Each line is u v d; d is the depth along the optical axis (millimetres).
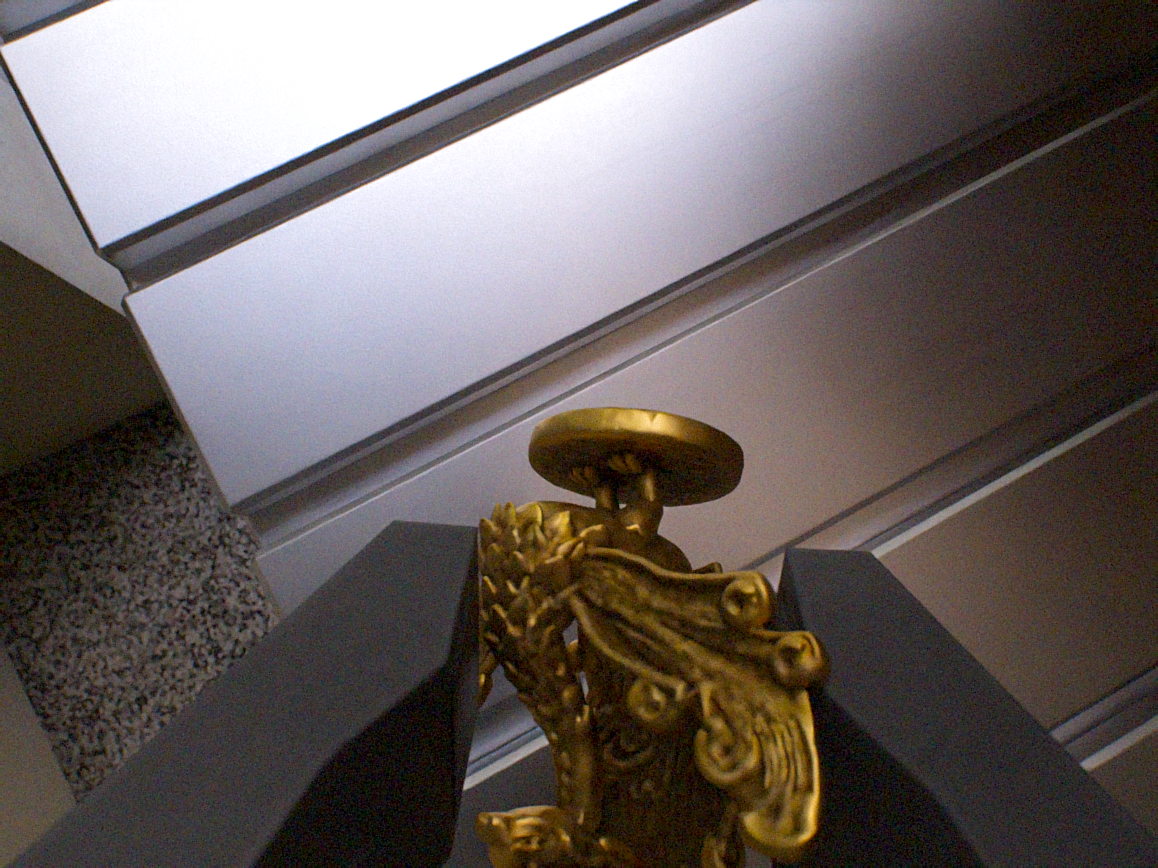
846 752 79
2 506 958
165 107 188
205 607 962
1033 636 190
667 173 195
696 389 190
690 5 210
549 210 192
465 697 94
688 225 194
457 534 96
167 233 188
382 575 90
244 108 189
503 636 103
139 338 184
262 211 199
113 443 973
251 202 194
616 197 193
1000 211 199
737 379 191
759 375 191
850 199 198
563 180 193
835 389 192
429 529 97
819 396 192
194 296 184
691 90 197
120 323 750
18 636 945
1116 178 202
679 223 194
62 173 185
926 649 85
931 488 204
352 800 76
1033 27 205
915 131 200
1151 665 191
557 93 195
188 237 194
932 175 212
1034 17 205
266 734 73
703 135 196
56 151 185
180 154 187
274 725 73
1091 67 205
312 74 191
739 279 206
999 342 196
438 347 187
